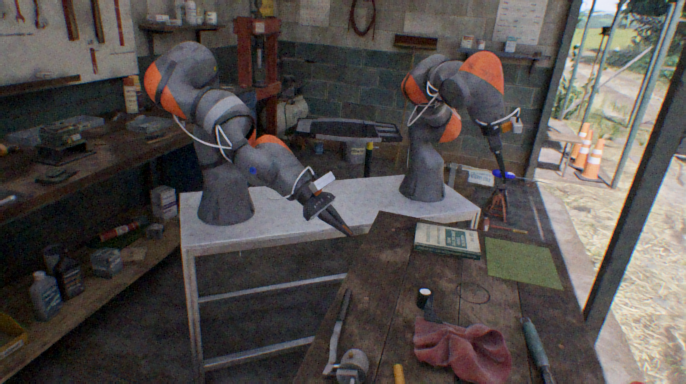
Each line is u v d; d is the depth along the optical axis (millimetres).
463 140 4516
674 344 2329
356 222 1788
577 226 3596
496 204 3598
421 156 1989
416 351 960
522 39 3991
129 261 2299
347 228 1155
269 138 1172
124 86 2511
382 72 4492
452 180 3590
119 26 2513
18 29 1961
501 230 3417
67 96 2305
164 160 3082
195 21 2934
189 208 1796
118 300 2326
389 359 966
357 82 4610
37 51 2065
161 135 2220
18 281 2113
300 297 2462
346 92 4688
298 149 4924
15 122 2047
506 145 4407
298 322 2269
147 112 2617
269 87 3804
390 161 4769
